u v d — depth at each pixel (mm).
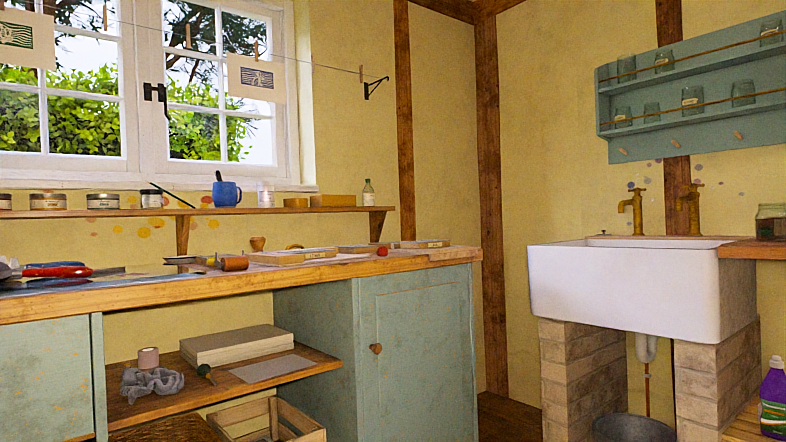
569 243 1798
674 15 1720
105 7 1256
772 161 1513
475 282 2482
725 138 1601
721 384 1255
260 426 1690
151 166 1592
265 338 1411
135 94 1594
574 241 1823
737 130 1573
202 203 1572
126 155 1574
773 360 1211
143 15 1585
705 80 1642
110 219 1397
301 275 1130
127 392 1060
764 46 1431
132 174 1555
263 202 1618
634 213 1805
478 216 2508
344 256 1364
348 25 1976
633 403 1899
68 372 854
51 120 3759
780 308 1510
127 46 1581
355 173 1986
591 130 2000
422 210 2238
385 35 2108
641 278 1327
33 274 916
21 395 810
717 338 1202
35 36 1163
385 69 2104
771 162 1515
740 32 1556
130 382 1094
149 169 1588
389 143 2112
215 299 1594
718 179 1635
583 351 1664
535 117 2221
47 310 809
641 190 1791
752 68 1534
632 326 1354
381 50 2091
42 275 923
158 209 1363
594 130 1990
